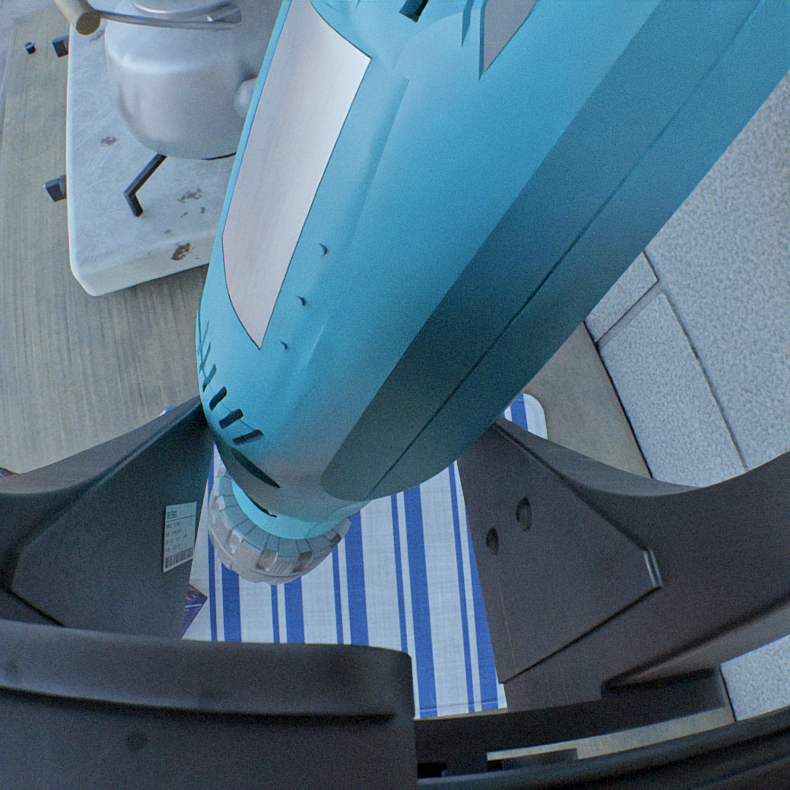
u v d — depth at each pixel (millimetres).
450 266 63
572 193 56
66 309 476
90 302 480
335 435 89
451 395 87
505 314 72
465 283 65
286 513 130
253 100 80
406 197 59
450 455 106
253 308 83
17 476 69
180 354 474
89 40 507
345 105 56
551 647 85
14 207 506
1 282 477
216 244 101
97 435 442
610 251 66
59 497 63
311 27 57
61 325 470
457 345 75
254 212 76
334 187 62
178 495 111
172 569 107
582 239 63
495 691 407
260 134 74
